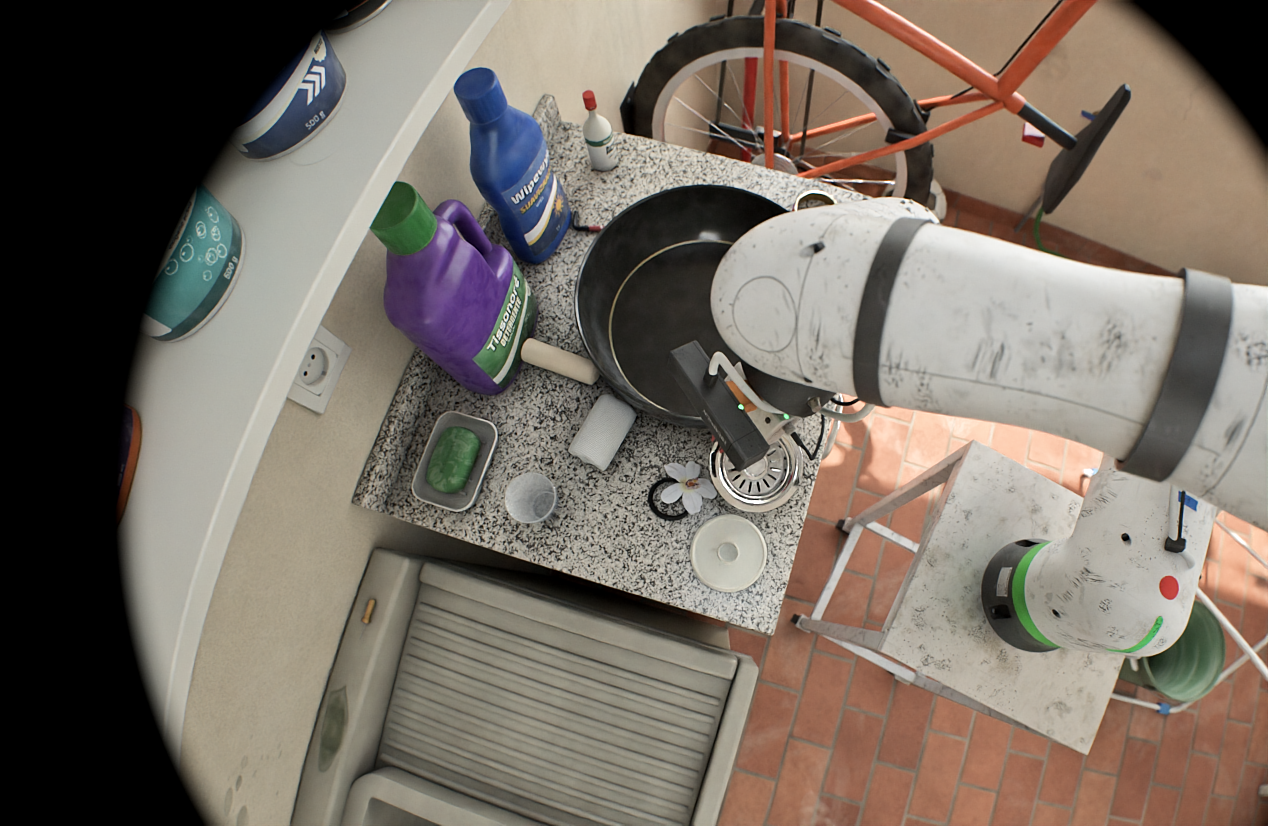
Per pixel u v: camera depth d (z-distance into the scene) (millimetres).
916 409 310
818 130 1089
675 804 731
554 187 705
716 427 486
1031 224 1801
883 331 276
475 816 685
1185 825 1491
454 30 323
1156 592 489
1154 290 227
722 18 847
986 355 257
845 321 284
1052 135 858
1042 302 243
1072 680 717
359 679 679
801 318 297
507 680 746
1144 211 1579
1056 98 1339
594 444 668
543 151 642
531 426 725
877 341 278
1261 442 200
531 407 730
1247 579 1646
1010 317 248
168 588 249
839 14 1310
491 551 1102
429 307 532
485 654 748
